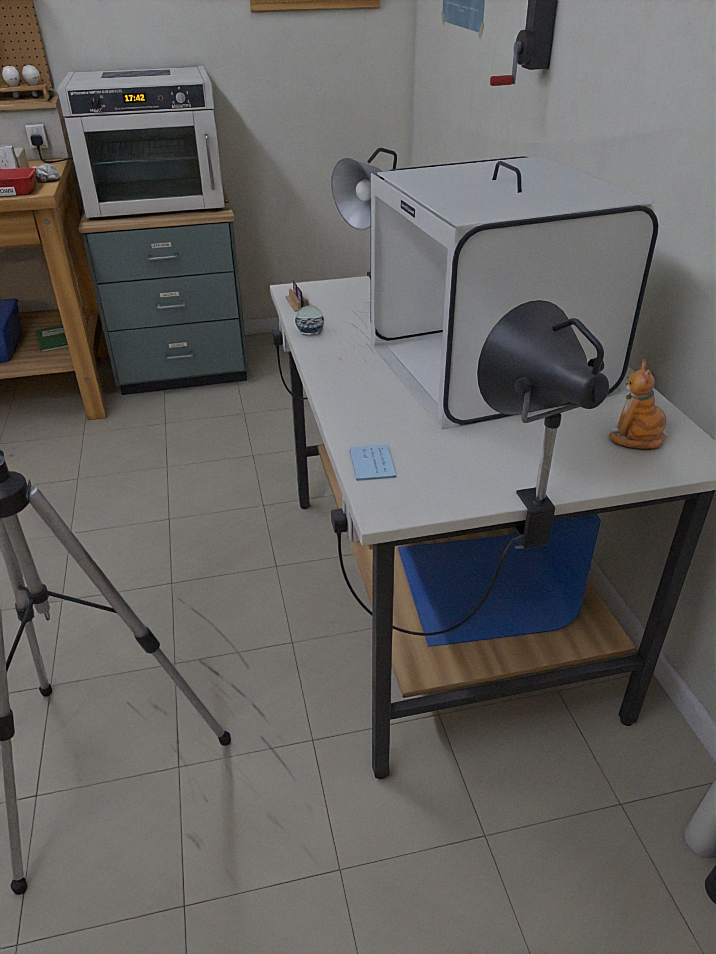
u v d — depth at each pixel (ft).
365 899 4.697
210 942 4.507
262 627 6.589
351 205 6.520
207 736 5.685
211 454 8.860
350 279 6.774
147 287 9.161
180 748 5.603
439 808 5.183
